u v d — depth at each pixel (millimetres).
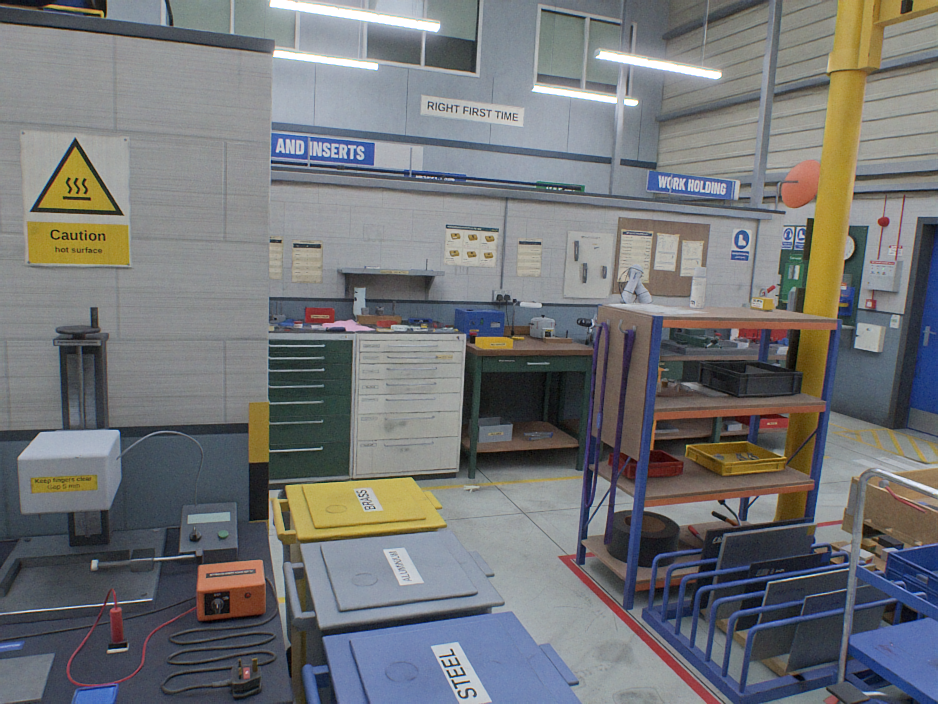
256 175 1546
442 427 4552
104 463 1240
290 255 4698
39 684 1016
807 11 7662
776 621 2449
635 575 3055
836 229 3443
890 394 6704
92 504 1244
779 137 8106
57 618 1199
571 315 5507
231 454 1631
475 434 4635
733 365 3539
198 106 1481
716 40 9124
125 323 1505
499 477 4742
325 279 4806
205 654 1134
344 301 4876
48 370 1468
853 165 3403
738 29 8705
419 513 2114
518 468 4953
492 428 4858
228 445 1625
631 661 2687
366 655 1378
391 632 1486
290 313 4763
